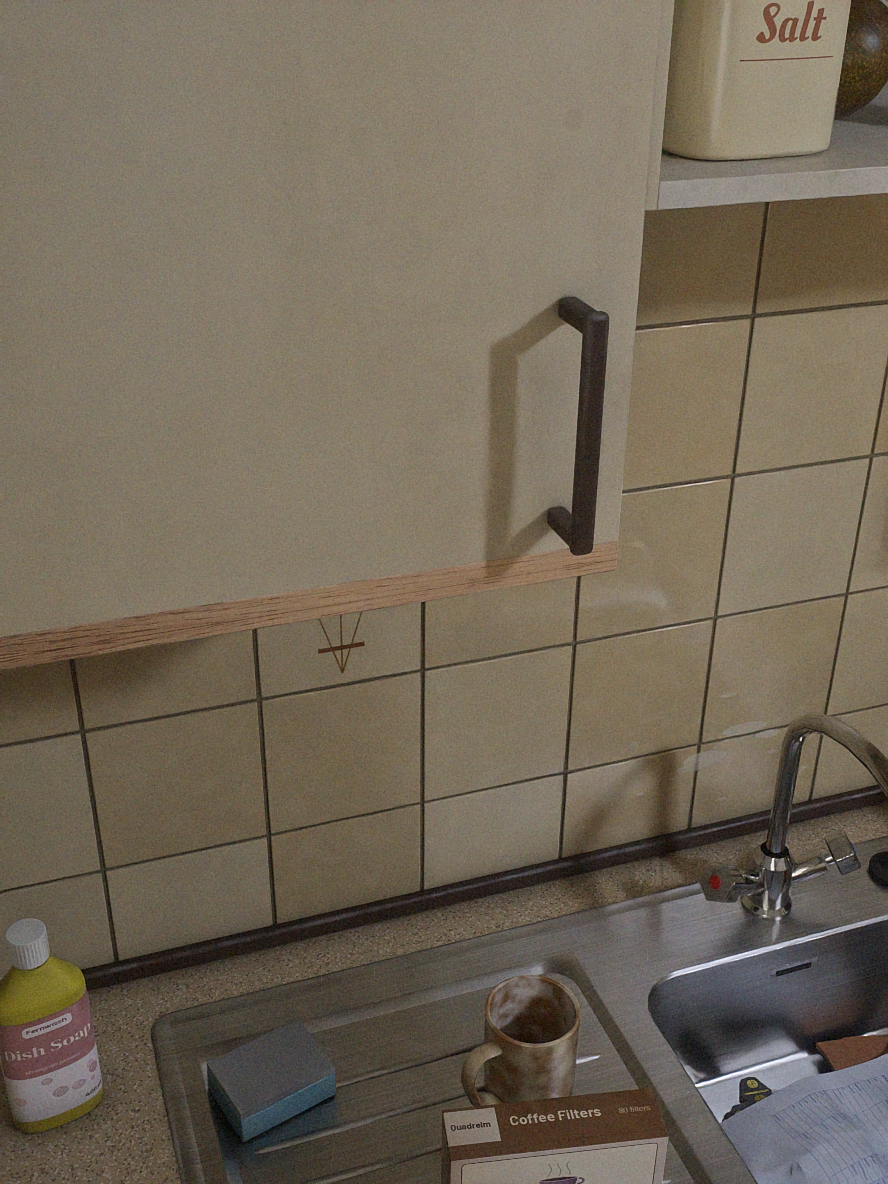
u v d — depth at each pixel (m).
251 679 1.150
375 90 0.645
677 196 0.748
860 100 0.882
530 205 0.699
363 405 0.720
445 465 0.755
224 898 1.253
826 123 0.804
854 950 1.339
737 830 1.438
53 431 0.669
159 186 0.631
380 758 1.238
